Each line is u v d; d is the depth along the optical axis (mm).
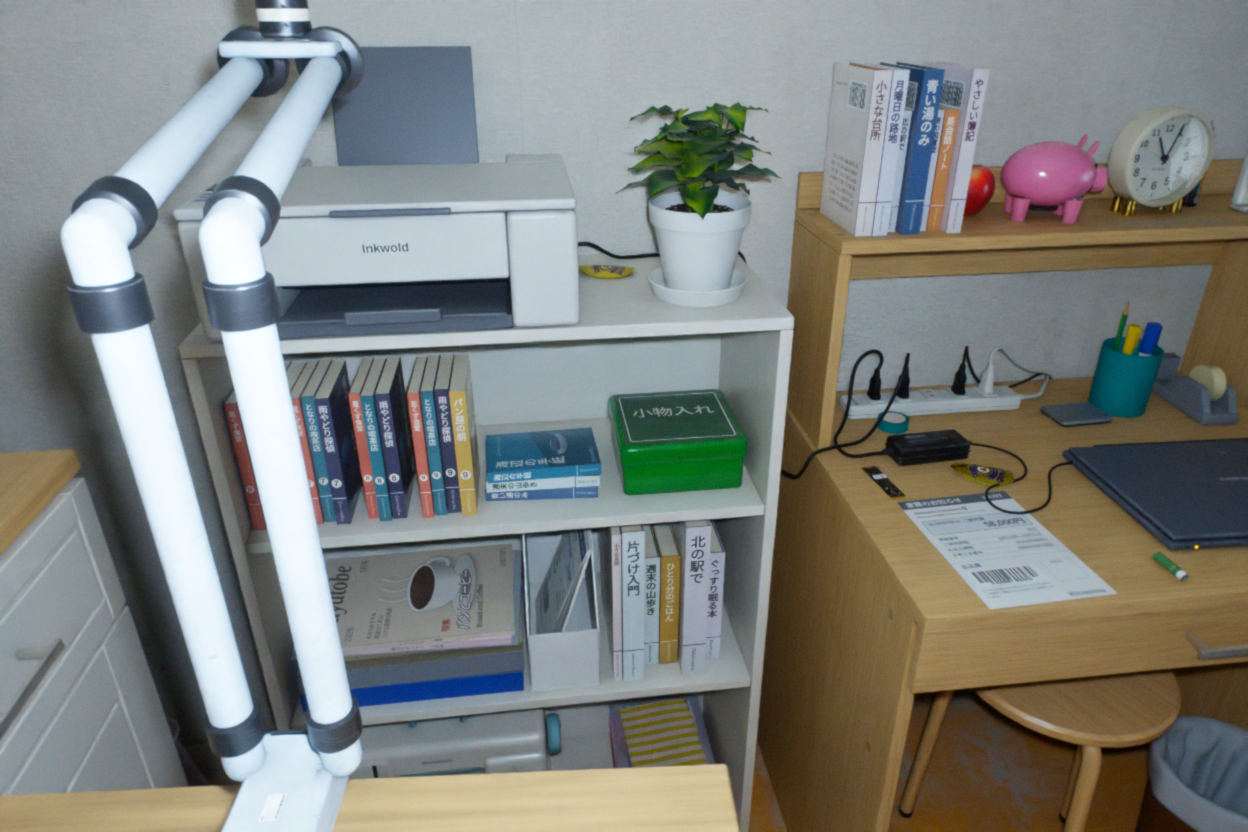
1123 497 1034
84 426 1250
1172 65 1223
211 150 1106
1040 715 1109
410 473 1114
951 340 1377
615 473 1162
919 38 1160
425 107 1083
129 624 998
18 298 1158
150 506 317
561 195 885
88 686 903
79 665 889
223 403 971
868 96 997
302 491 323
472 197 876
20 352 1190
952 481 1103
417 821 462
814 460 1175
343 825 460
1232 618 934
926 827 1456
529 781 485
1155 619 919
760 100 1168
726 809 468
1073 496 1070
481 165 1044
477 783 484
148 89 1066
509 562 1309
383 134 1084
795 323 1242
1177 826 1279
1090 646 925
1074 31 1183
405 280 885
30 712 802
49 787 825
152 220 302
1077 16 1174
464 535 1049
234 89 424
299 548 330
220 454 955
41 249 1133
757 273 1281
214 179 1122
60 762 845
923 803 1499
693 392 1222
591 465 1091
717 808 469
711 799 474
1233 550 966
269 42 463
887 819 1039
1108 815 1479
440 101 1084
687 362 1294
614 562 1125
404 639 1153
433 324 914
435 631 1167
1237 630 943
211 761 1558
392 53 1065
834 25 1138
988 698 1147
